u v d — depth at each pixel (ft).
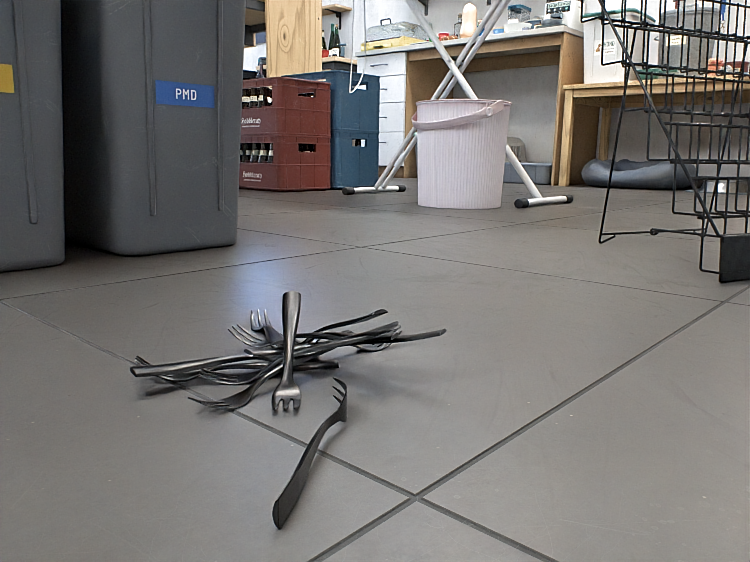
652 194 9.647
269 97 9.160
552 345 1.878
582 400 1.458
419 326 2.062
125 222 3.234
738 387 1.557
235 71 3.515
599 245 4.010
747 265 2.949
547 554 0.893
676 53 10.735
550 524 0.966
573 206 7.097
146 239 3.310
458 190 6.511
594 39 11.304
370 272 2.981
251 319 2.045
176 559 0.869
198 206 3.505
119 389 1.480
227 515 0.976
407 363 1.696
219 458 1.156
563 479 1.101
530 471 1.127
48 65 2.798
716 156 11.730
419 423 1.320
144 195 3.254
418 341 1.897
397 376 1.596
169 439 1.229
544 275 2.975
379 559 0.876
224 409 1.354
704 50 10.631
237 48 3.497
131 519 0.961
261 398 1.440
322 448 1.202
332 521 0.964
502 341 1.910
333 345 1.547
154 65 3.159
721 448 1.228
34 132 2.806
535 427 1.309
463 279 2.849
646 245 4.044
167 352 1.756
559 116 11.759
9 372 1.581
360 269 3.054
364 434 1.264
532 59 13.814
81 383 1.514
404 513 0.989
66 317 2.103
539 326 2.085
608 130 12.882
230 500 1.018
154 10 3.105
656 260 3.460
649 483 1.092
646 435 1.280
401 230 4.629
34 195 2.848
